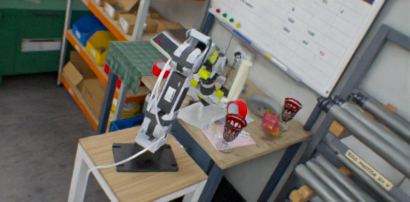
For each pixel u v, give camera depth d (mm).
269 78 1990
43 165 2290
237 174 2271
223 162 1406
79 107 2857
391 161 1080
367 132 1130
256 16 1930
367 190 1606
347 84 1610
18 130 2461
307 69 1747
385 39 1486
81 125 2698
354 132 1152
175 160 1283
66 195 2164
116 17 2283
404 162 1058
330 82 1668
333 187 1400
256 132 1651
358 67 1564
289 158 1863
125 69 1837
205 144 1462
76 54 2874
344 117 1175
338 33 1609
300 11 1734
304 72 1761
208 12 2272
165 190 1169
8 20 2520
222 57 1464
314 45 1703
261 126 1706
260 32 1925
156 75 1767
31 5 2597
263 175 2114
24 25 2608
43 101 2780
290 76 1764
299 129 1795
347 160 1581
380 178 1094
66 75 2815
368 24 1509
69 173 2303
